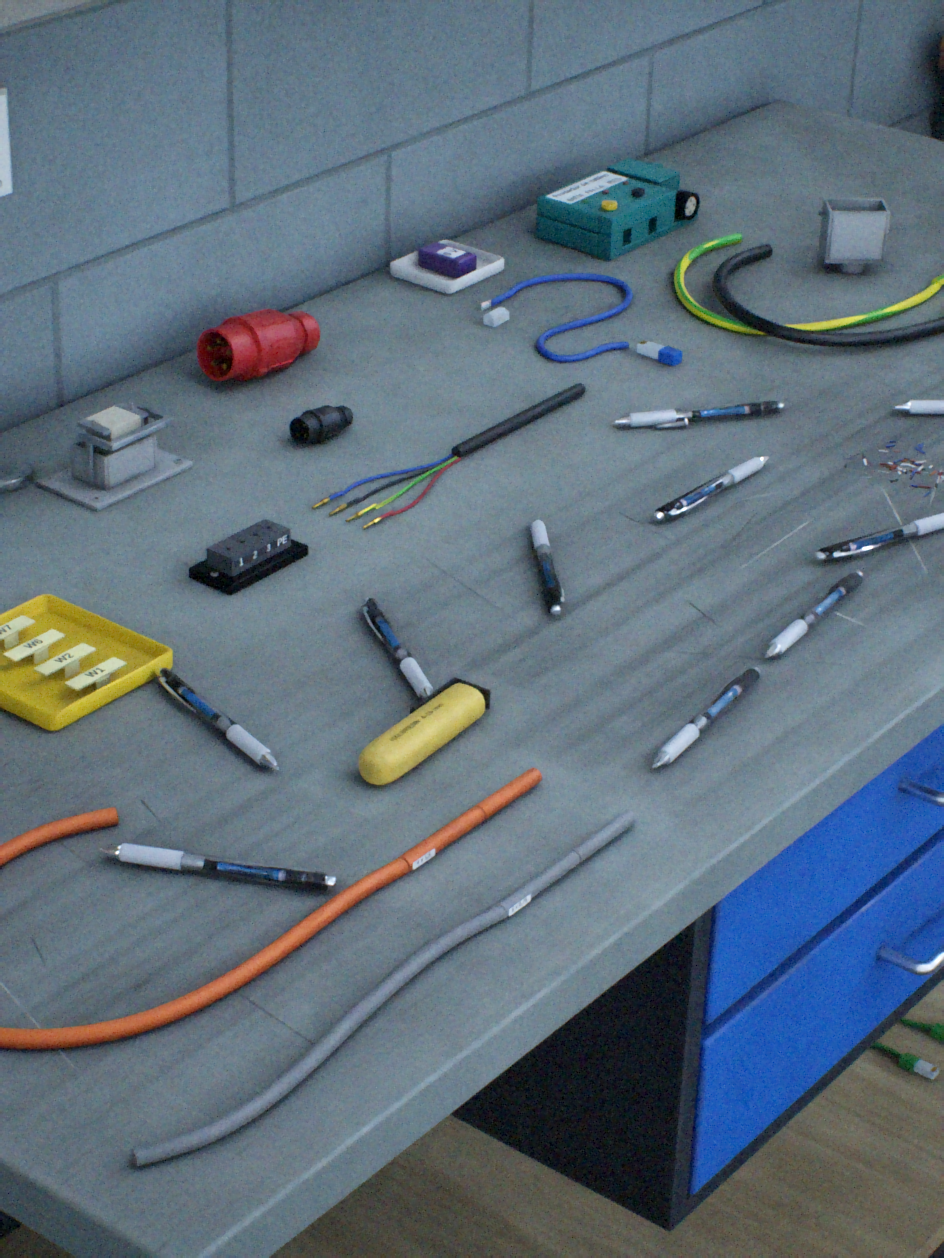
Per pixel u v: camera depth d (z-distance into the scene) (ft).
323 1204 4.368
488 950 4.843
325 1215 7.688
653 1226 7.687
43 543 6.176
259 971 4.739
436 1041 4.608
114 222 6.826
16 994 4.689
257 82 7.087
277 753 5.408
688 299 7.514
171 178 6.942
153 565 6.097
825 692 5.684
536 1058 5.827
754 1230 7.685
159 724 5.493
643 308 7.519
